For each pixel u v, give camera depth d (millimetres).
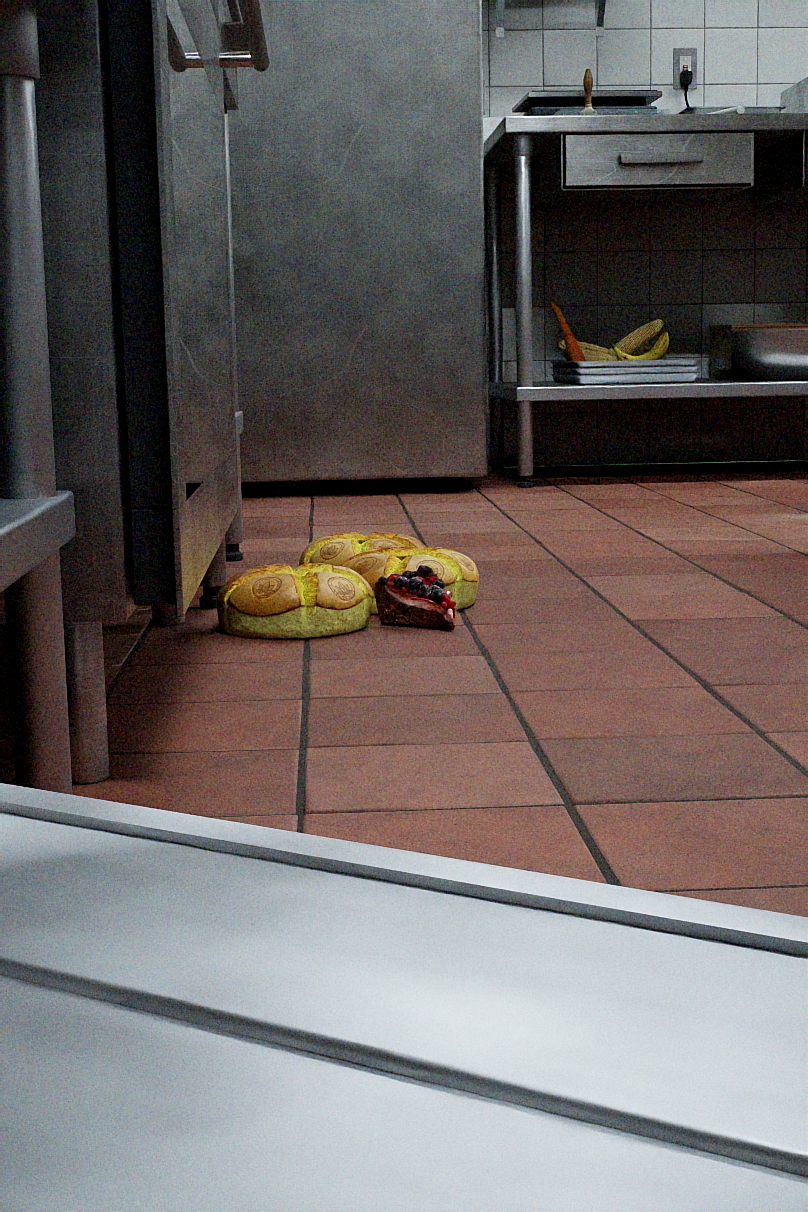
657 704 1571
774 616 2075
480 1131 112
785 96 4483
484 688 1662
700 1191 104
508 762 1364
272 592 1966
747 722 1497
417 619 2031
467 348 3859
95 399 1232
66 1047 127
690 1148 112
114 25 1205
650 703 1576
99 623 1314
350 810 1231
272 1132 113
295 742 1450
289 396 3852
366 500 3789
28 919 156
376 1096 118
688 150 3924
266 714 1563
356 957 145
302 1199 104
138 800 1268
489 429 4739
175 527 1254
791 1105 115
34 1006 135
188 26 1489
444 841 1148
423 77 3757
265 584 1979
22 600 1113
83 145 1203
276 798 1267
